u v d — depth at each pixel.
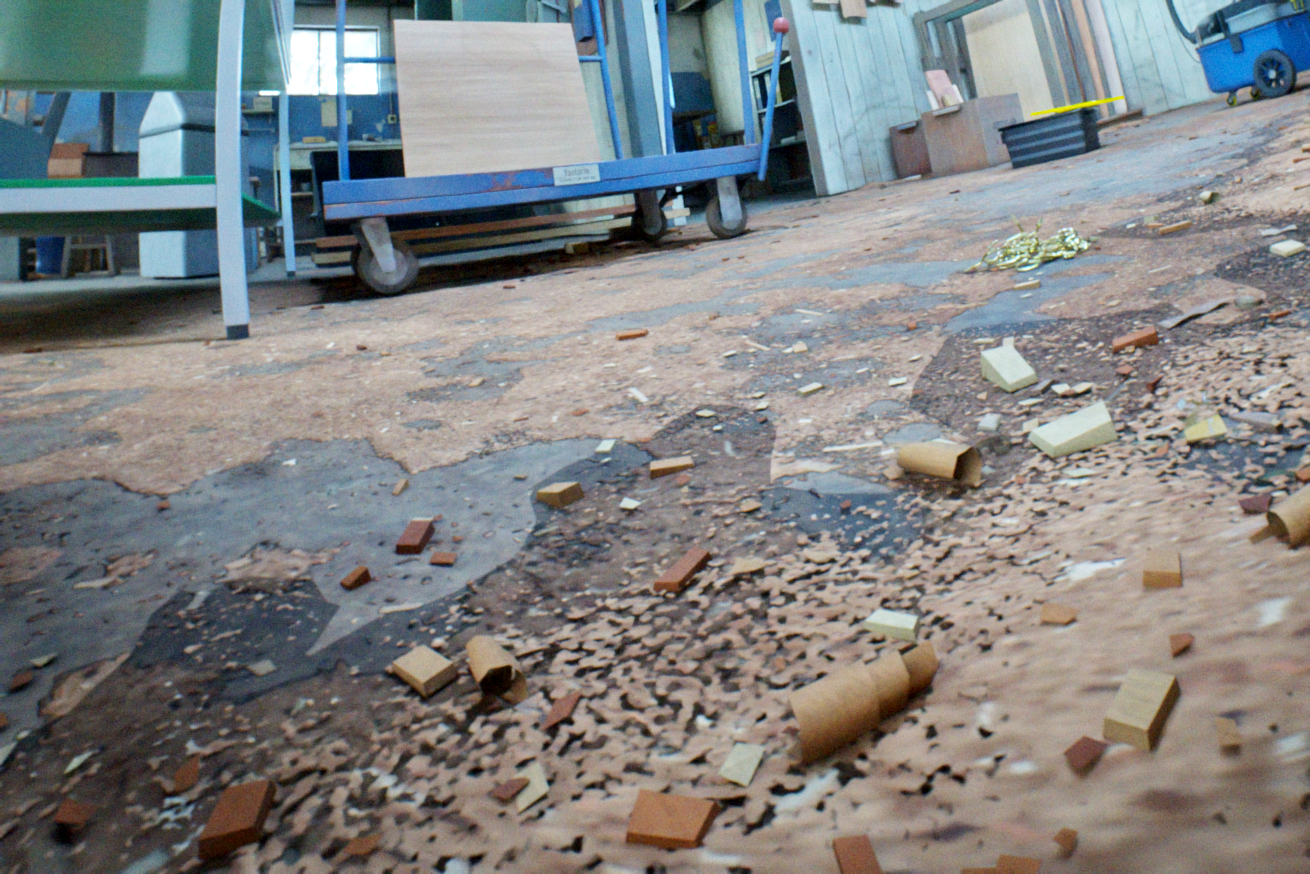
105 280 1.936
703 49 7.538
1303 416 0.158
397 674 0.120
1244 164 0.740
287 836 0.065
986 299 0.470
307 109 4.855
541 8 3.169
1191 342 0.262
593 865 0.067
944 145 2.705
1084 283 0.435
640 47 2.782
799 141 5.720
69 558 0.150
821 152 3.182
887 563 0.160
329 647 0.128
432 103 1.692
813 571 0.163
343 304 1.032
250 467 0.264
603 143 2.929
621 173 1.470
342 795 0.077
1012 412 0.251
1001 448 0.215
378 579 0.168
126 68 1.633
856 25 3.644
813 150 3.228
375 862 0.063
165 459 0.262
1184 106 3.580
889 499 0.201
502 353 0.556
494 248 2.818
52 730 0.077
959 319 0.432
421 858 0.064
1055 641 0.102
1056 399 0.248
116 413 0.336
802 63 3.322
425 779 0.085
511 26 1.975
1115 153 1.574
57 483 0.211
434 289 1.211
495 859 0.065
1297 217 0.405
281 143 2.038
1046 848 0.056
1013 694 0.090
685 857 0.066
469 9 3.641
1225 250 0.394
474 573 0.175
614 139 2.016
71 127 3.638
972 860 0.057
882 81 3.619
